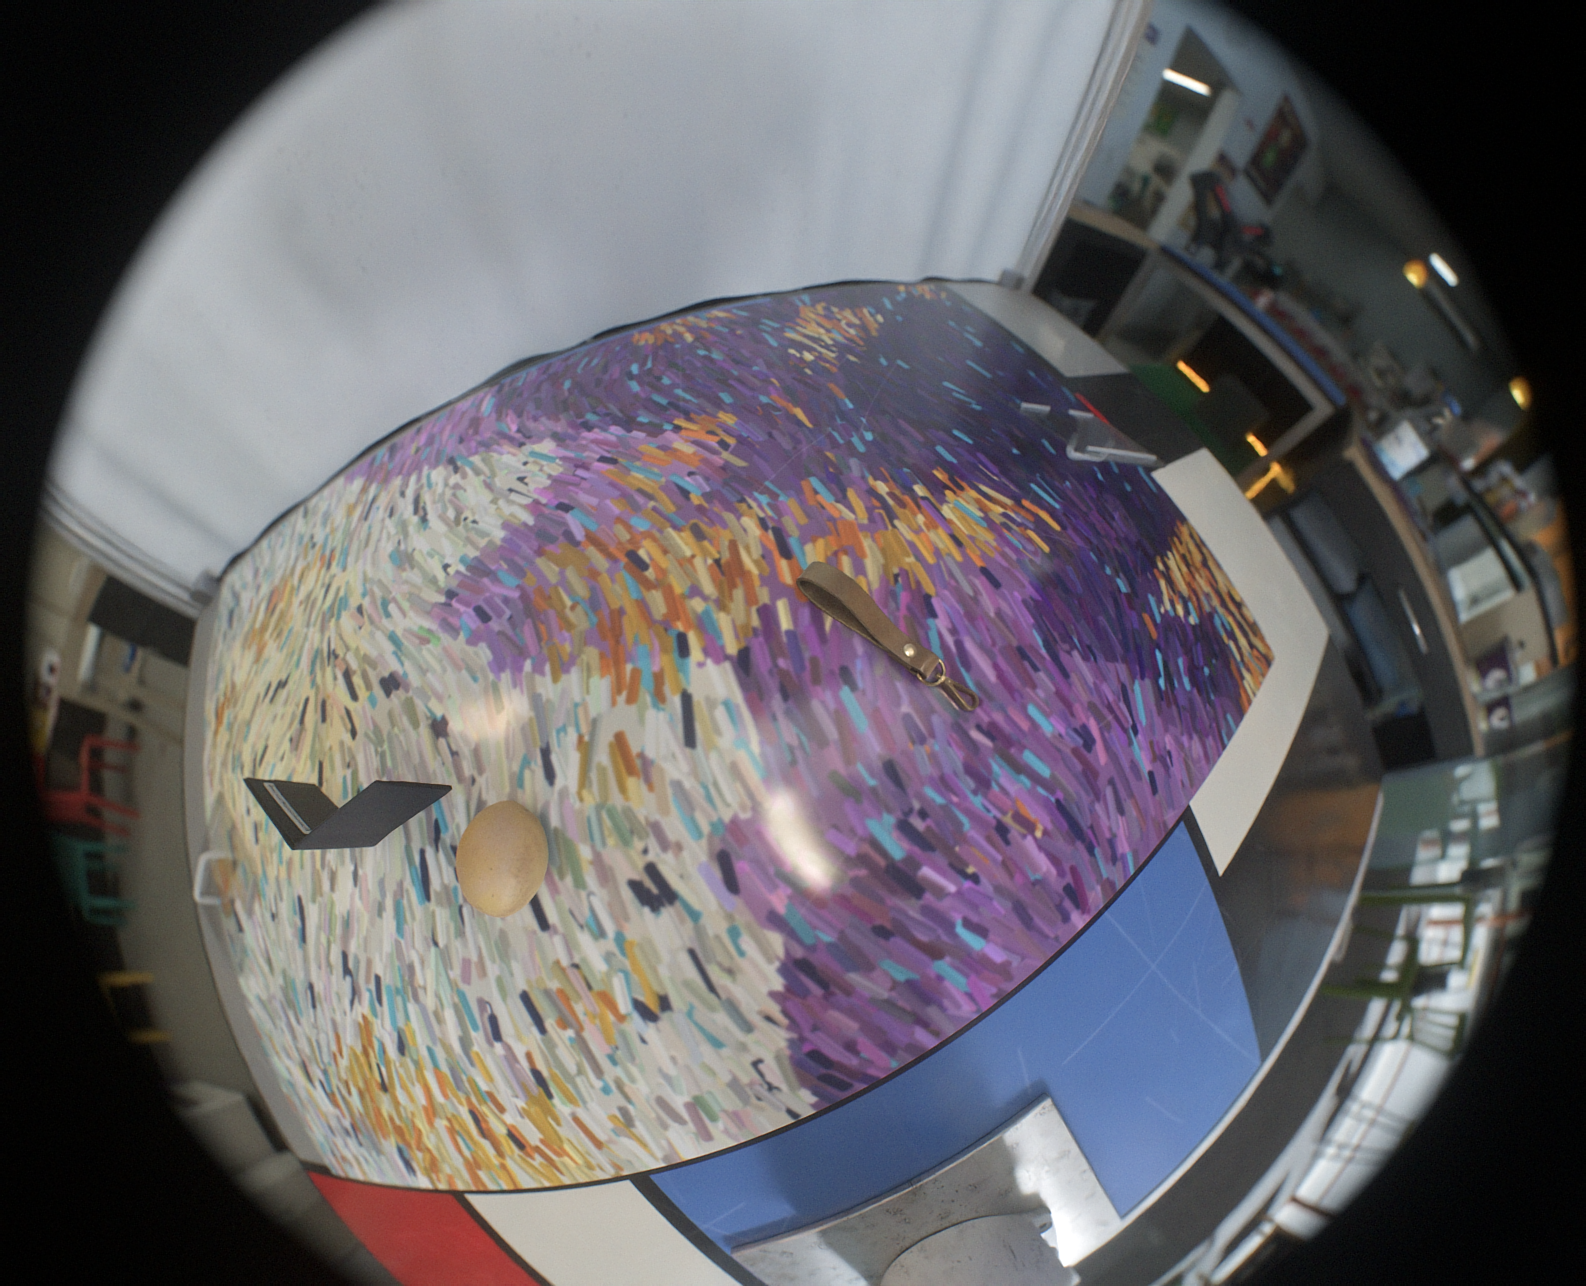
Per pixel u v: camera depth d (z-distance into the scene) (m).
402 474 0.345
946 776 0.274
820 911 0.237
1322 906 0.227
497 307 0.344
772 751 0.273
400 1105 0.131
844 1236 0.129
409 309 0.265
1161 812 0.270
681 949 0.222
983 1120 0.179
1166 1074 0.180
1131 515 0.389
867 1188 0.156
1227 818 0.269
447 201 0.198
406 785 0.196
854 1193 0.154
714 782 0.263
